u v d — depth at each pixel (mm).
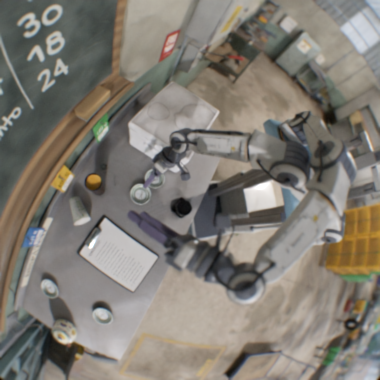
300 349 1762
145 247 703
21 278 387
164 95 714
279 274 214
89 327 493
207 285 1601
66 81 292
